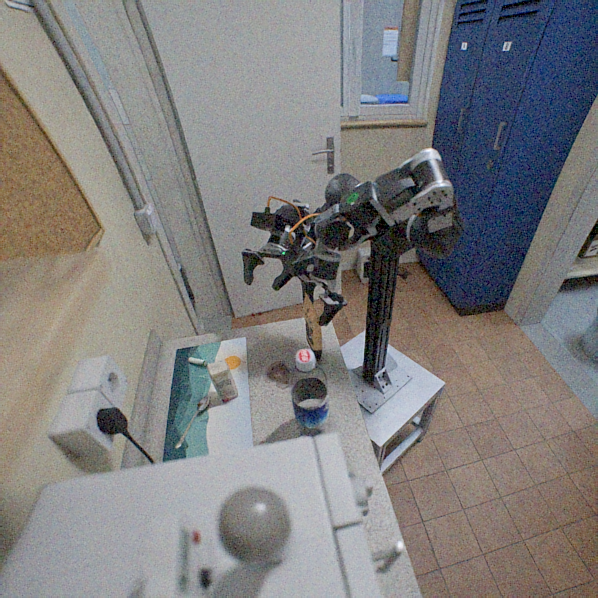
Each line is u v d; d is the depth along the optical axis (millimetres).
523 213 1790
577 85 1357
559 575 1213
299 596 275
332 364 827
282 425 707
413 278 2649
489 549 1288
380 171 2199
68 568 289
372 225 606
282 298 2331
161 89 1344
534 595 1170
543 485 1468
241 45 1291
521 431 1676
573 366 1987
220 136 1498
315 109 1550
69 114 609
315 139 1654
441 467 1554
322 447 383
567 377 1925
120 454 594
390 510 581
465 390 1873
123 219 769
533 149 1521
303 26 1313
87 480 347
